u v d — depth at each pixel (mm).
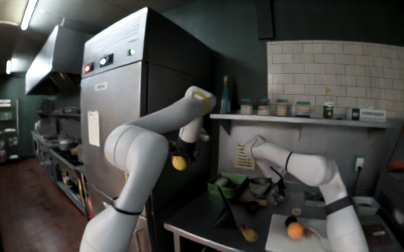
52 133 3225
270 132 1159
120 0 1253
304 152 1047
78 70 1482
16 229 1069
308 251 495
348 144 890
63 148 2175
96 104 912
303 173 404
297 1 961
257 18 1102
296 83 1048
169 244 930
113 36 808
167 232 913
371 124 627
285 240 591
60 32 1215
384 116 617
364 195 806
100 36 889
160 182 856
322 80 957
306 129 1034
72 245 1219
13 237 936
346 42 836
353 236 241
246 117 973
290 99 1077
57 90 3078
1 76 2571
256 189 1027
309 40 968
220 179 1182
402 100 659
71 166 1599
